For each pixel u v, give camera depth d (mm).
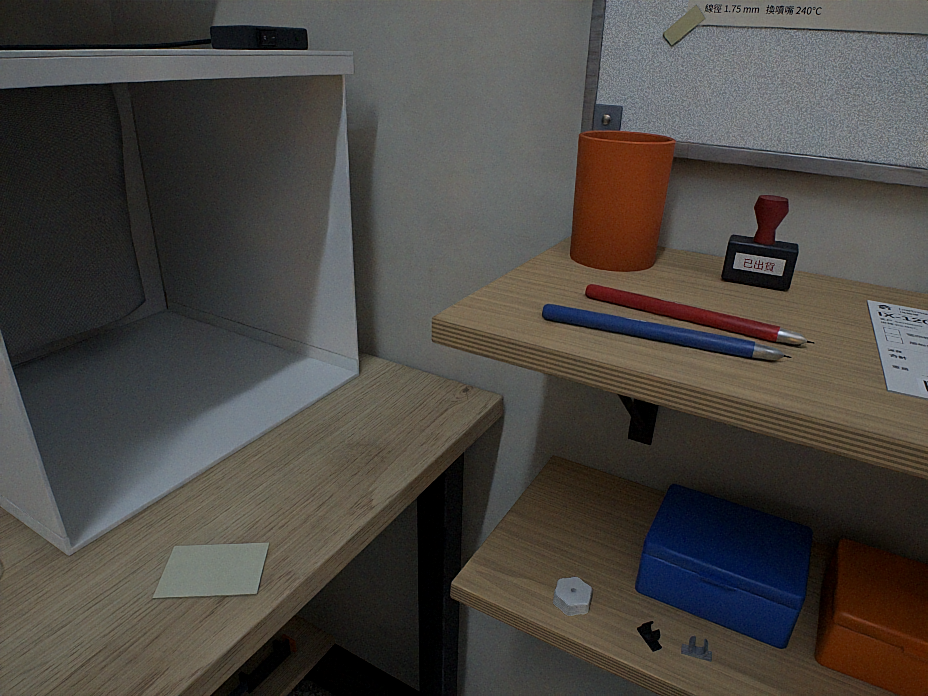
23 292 652
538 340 358
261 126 647
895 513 527
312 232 665
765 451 567
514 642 840
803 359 345
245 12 684
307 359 735
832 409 296
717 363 338
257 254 721
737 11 442
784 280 442
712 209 515
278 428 610
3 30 694
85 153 676
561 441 679
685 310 386
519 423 699
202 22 721
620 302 408
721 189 506
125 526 477
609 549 556
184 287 817
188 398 646
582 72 527
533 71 548
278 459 564
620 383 336
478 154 605
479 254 645
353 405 654
